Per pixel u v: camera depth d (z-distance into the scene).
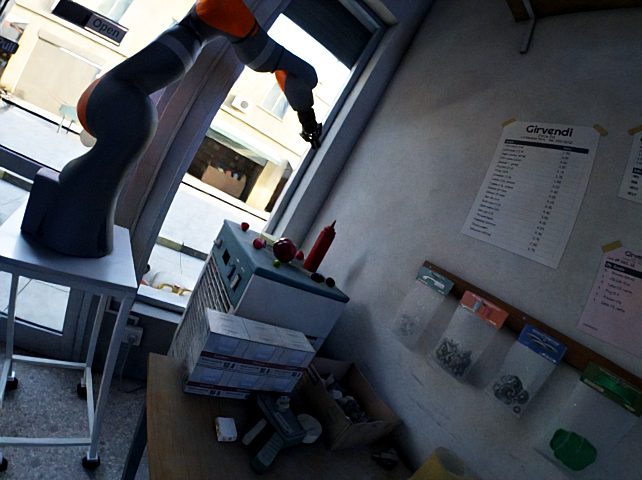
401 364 0.734
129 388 1.129
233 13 0.593
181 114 0.941
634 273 0.348
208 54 0.899
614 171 0.423
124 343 1.120
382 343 0.815
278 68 0.820
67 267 0.475
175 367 0.549
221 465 0.374
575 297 0.439
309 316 0.837
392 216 0.982
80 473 0.616
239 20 0.619
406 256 0.870
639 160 0.374
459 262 0.711
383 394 0.735
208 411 0.481
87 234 0.545
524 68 0.687
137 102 0.513
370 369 0.809
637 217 0.364
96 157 0.505
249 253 0.780
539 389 0.431
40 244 0.471
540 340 0.431
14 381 0.690
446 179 0.840
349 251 1.099
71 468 0.610
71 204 0.505
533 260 0.544
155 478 0.290
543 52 0.634
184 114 0.937
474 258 0.678
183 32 0.563
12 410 0.625
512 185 0.644
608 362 0.332
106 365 0.593
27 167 0.724
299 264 1.000
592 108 0.486
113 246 0.689
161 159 0.955
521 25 0.723
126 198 0.946
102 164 0.517
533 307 0.510
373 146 1.221
